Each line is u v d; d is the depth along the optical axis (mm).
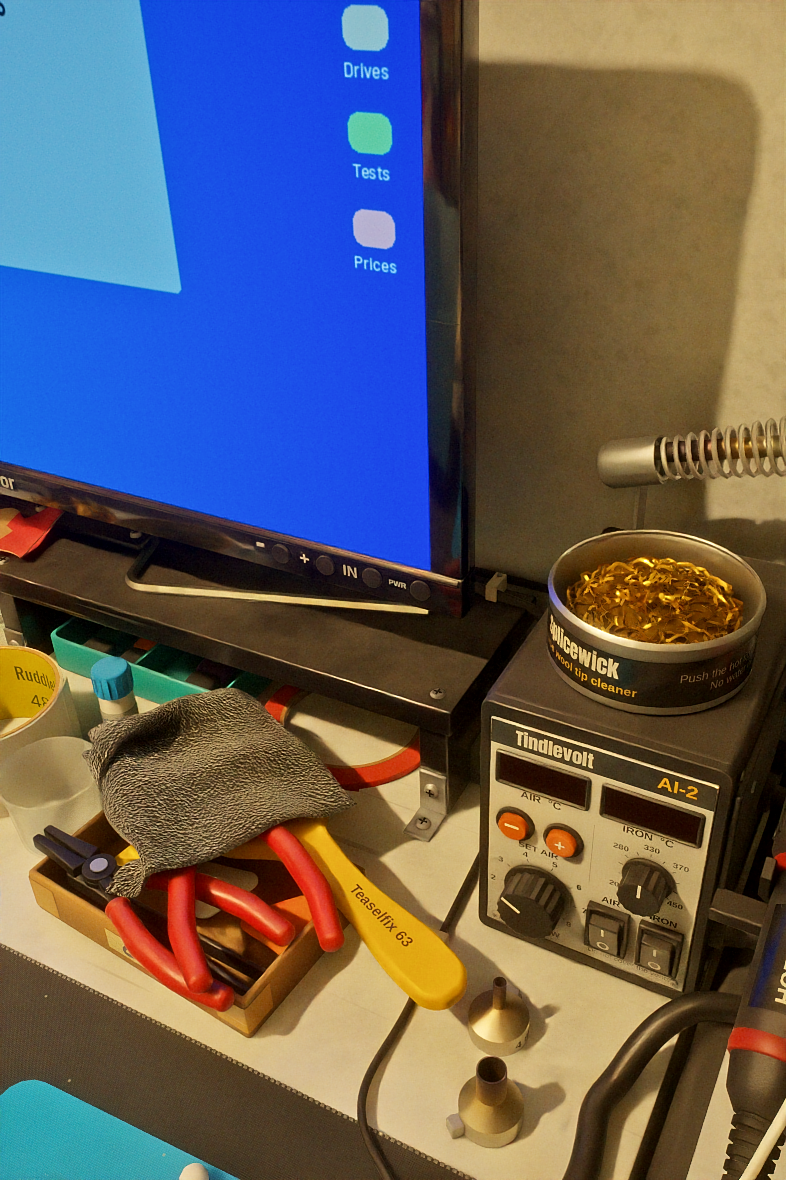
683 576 425
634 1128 407
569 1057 432
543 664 425
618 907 433
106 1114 413
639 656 383
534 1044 437
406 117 375
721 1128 385
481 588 572
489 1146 402
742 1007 360
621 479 457
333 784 511
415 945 437
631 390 497
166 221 446
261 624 560
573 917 448
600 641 388
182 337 473
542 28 436
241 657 547
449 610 479
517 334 510
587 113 445
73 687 635
